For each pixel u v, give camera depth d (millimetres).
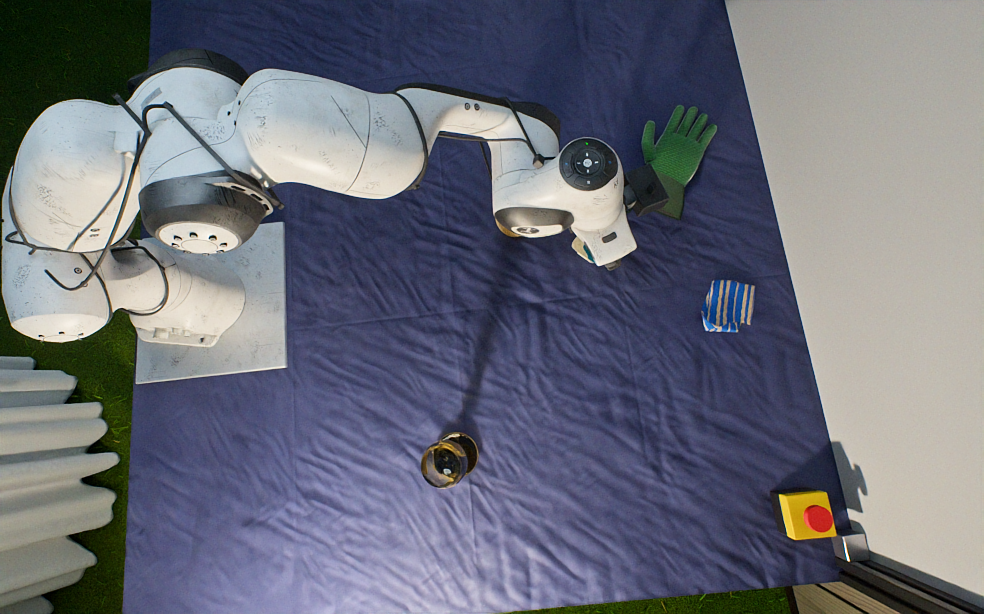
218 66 501
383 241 1004
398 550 882
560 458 897
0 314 1801
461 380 937
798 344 914
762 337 920
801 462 872
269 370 963
